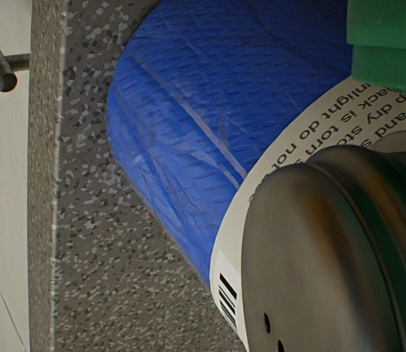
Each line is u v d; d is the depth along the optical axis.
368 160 0.057
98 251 0.317
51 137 0.268
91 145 0.275
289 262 0.058
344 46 0.199
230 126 0.201
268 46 0.207
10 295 0.619
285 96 0.193
